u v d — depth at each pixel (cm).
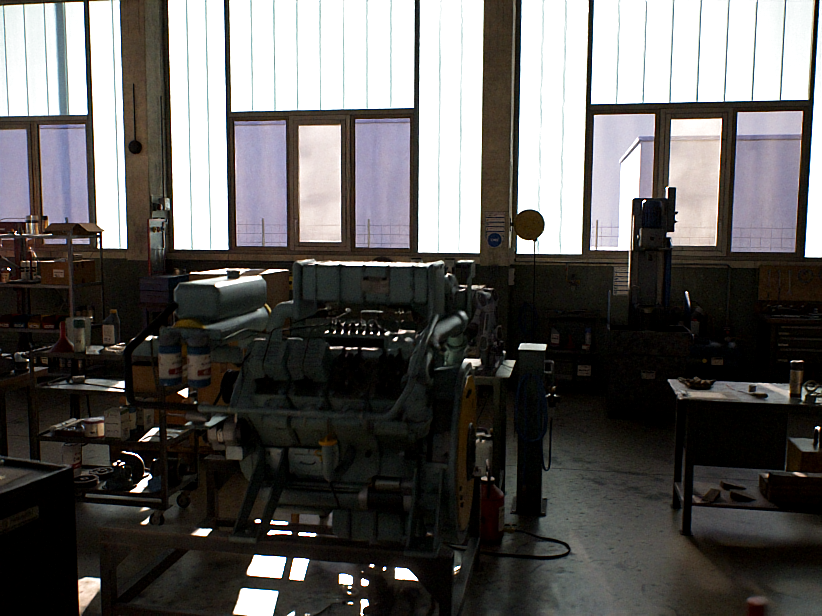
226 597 389.3
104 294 985.9
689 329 732.7
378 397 324.9
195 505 514.9
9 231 880.0
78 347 473.9
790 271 832.5
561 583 406.5
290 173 932.4
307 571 418.7
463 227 906.3
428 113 900.5
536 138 881.6
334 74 915.6
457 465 333.0
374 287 341.9
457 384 343.3
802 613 376.6
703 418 468.6
